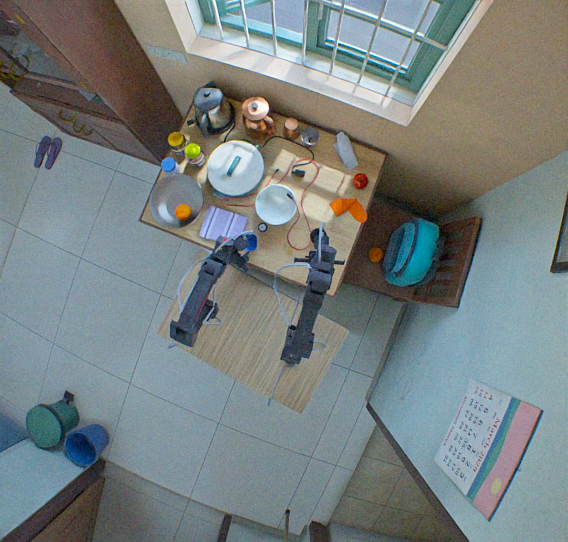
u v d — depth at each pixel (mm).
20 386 2475
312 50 1514
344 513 2428
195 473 2446
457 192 1929
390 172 2060
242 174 1703
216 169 1709
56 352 2493
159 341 2500
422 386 1691
